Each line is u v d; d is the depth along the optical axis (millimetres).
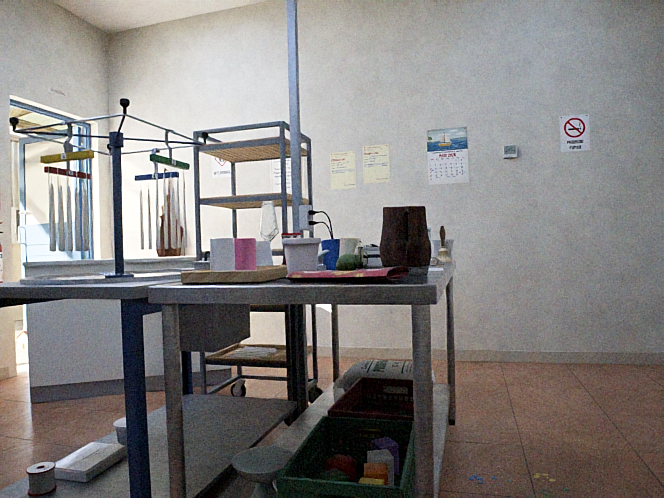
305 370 2193
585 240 3300
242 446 1664
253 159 2714
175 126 4204
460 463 1858
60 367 2761
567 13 3308
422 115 3604
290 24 2187
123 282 1232
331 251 1455
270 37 3942
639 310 3207
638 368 3110
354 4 3740
